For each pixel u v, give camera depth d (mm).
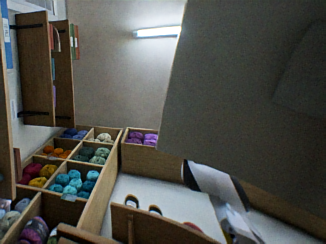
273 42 278
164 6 1690
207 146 315
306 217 1226
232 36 290
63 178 1128
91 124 2041
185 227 912
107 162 1252
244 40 286
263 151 295
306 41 265
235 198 798
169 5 1676
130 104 1876
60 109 1666
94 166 1232
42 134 1577
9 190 882
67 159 1313
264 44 281
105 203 1171
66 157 1361
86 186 1070
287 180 294
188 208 1206
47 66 1251
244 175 305
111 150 1398
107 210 1188
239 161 304
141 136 1644
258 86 287
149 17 1739
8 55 872
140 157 1465
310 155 285
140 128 1748
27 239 836
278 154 291
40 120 1311
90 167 1242
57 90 1658
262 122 291
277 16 276
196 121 316
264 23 279
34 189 1047
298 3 271
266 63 282
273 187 299
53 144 1664
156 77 1769
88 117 2045
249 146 298
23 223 903
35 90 1302
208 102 308
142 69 1804
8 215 918
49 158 1337
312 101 240
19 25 1210
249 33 284
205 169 846
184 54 312
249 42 285
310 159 285
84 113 2056
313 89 241
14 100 902
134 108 1867
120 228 1012
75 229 581
